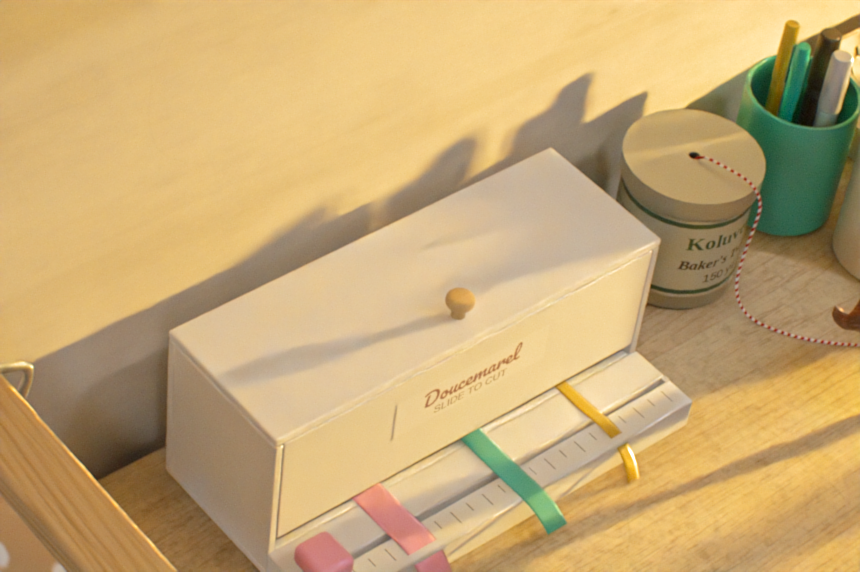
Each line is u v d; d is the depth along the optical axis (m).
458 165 1.515
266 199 1.400
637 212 1.546
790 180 1.612
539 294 1.406
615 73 1.572
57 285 1.318
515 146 1.546
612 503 1.457
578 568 1.416
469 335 1.375
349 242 1.486
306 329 1.365
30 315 1.318
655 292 1.578
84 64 1.220
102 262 1.332
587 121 1.586
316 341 1.359
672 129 1.565
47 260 1.298
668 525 1.448
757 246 1.643
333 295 1.387
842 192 1.695
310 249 1.463
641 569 1.421
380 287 1.396
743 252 1.563
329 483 1.367
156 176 1.317
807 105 1.631
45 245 1.289
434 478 1.426
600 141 1.613
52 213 1.277
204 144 1.328
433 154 1.488
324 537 1.357
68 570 1.071
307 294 1.386
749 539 1.446
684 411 1.496
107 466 1.461
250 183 1.380
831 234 1.660
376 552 1.379
